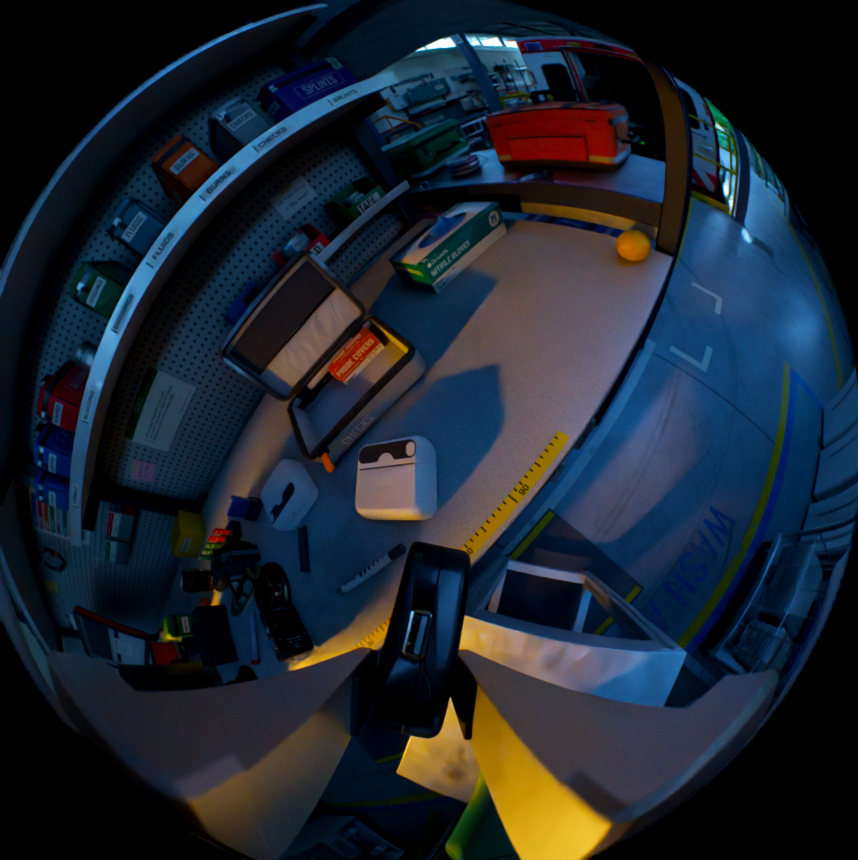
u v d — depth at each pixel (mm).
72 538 231
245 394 638
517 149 382
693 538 620
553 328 302
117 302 195
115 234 130
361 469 334
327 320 397
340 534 358
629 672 183
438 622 58
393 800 602
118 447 414
